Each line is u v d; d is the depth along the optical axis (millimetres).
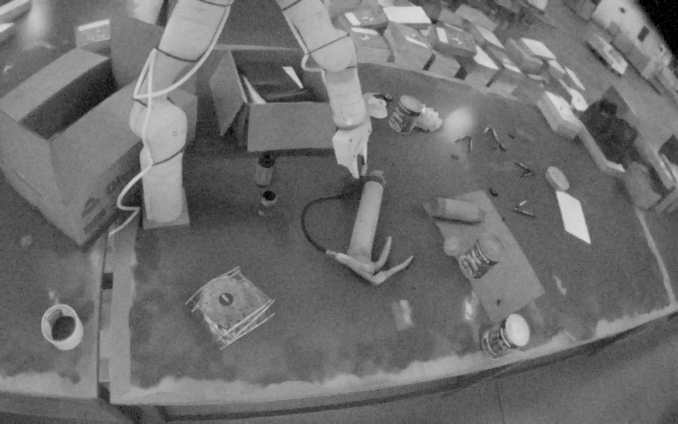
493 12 4972
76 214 791
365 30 1827
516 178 1384
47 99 879
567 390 1833
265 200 995
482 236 1022
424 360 937
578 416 1761
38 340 775
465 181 1291
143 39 889
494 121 1562
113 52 976
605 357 2008
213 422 1479
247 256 985
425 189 1223
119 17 857
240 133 1115
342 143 827
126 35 902
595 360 1978
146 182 848
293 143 1132
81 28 1318
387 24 1885
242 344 876
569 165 1579
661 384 2014
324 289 981
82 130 831
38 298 821
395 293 1014
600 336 1100
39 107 866
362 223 1032
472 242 1152
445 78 1653
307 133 1124
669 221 1769
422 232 1132
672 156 3394
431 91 1549
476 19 1980
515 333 896
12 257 851
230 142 1160
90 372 773
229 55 1115
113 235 1510
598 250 1320
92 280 874
